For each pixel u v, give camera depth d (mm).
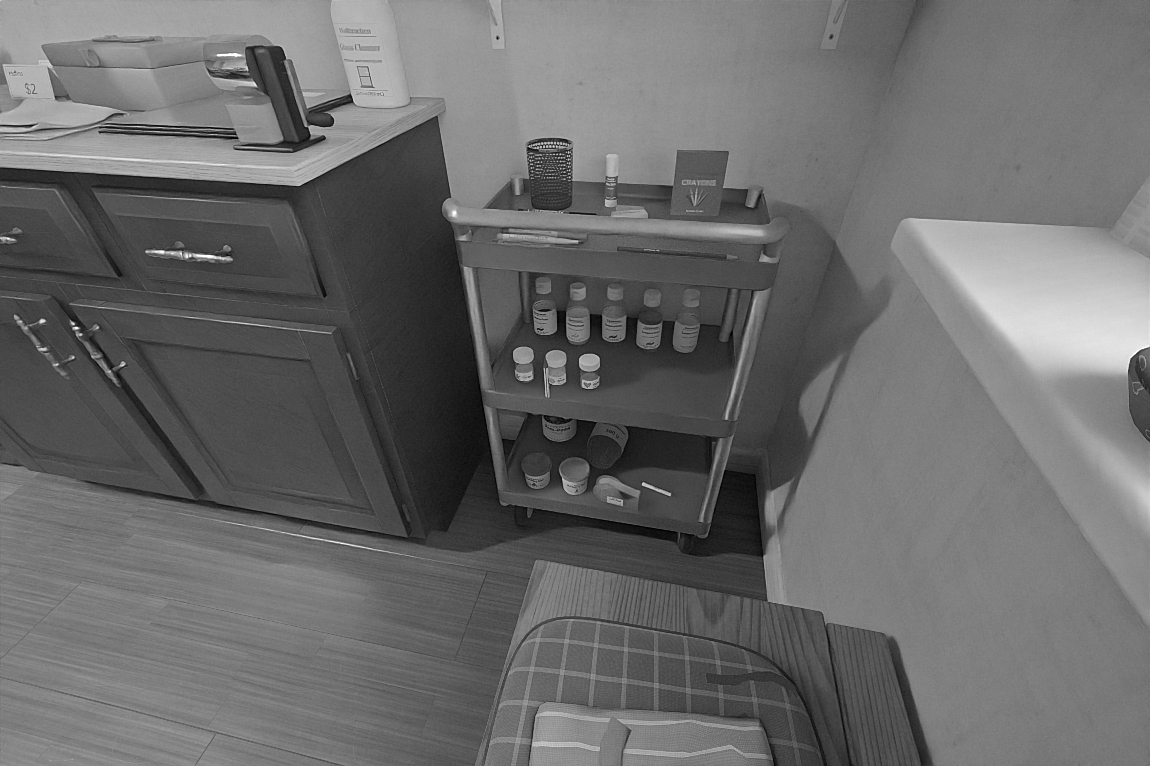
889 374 648
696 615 568
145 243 706
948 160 568
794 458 1028
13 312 863
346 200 699
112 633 1027
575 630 521
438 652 985
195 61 844
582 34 813
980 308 260
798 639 546
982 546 435
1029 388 215
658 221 592
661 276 689
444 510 1170
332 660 977
